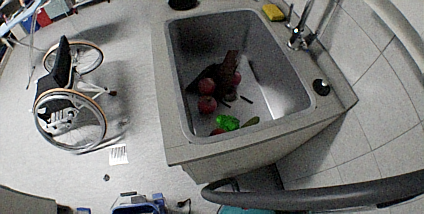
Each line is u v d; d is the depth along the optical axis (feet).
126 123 4.713
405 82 0.897
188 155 1.427
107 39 6.490
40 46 6.655
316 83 1.752
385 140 1.159
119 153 4.270
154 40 2.101
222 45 2.893
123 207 2.875
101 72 5.632
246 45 2.939
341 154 1.805
